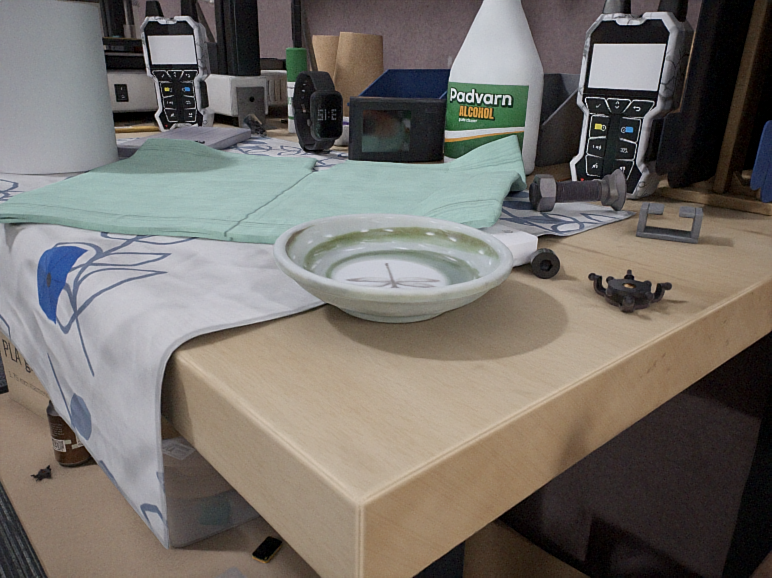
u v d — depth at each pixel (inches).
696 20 27.00
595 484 36.23
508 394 7.62
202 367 8.10
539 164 22.90
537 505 39.99
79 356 10.85
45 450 46.13
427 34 38.27
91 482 42.87
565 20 31.39
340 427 6.87
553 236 14.28
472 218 12.35
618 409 9.04
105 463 11.05
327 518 6.27
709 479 31.04
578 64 31.36
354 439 6.67
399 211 14.61
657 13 16.40
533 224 15.10
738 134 16.91
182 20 27.31
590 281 11.50
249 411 7.20
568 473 37.53
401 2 39.31
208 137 25.06
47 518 39.65
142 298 9.82
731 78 17.23
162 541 9.64
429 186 17.92
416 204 14.67
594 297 10.74
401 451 6.49
